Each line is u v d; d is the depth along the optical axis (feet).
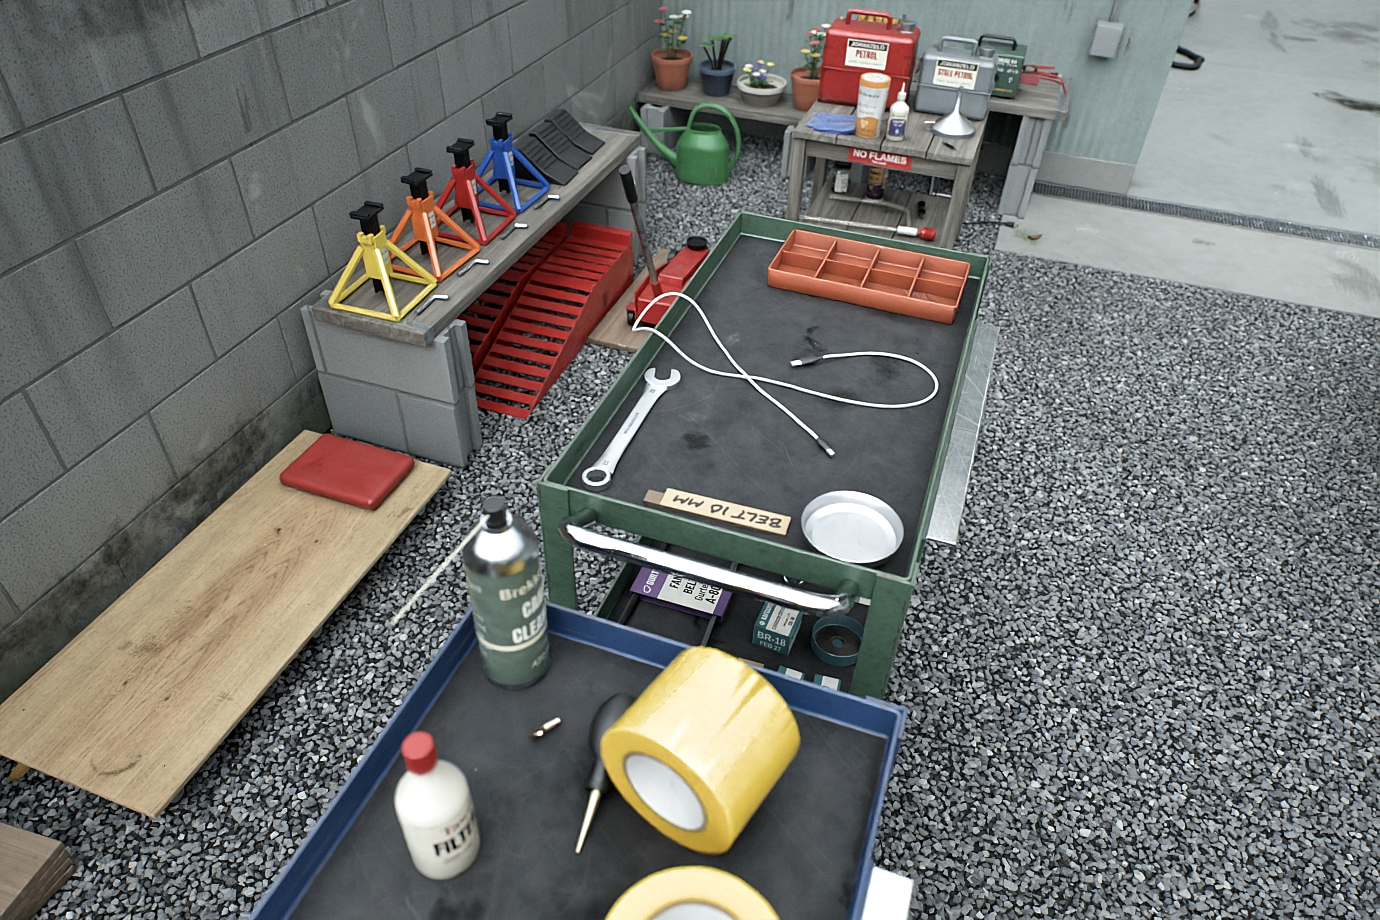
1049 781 5.727
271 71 6.529
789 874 2.491
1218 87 15.689
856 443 3.893
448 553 7.080
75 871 5.139
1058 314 9.952
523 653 2.803
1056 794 5.682
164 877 5.136
